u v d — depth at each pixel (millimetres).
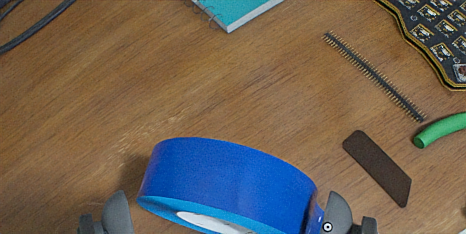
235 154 135
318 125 219
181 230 233
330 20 230
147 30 275
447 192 186
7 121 301
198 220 201
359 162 207
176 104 252
